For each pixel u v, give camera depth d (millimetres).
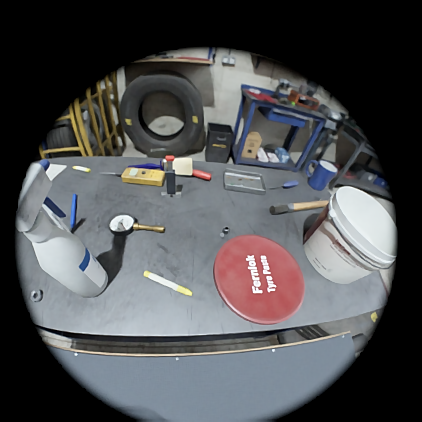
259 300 343
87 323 285
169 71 1509
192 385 310
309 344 381
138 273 357
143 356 331
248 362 347
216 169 629
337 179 2225
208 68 1648
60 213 227
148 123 2129
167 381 309
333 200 356
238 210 513
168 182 461
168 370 321
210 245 424
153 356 335
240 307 330
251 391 314
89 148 1379
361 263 316
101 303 310
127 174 507
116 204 463
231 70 1671
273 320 320
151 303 325
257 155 2187
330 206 358
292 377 334
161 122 2135
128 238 404
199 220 468
